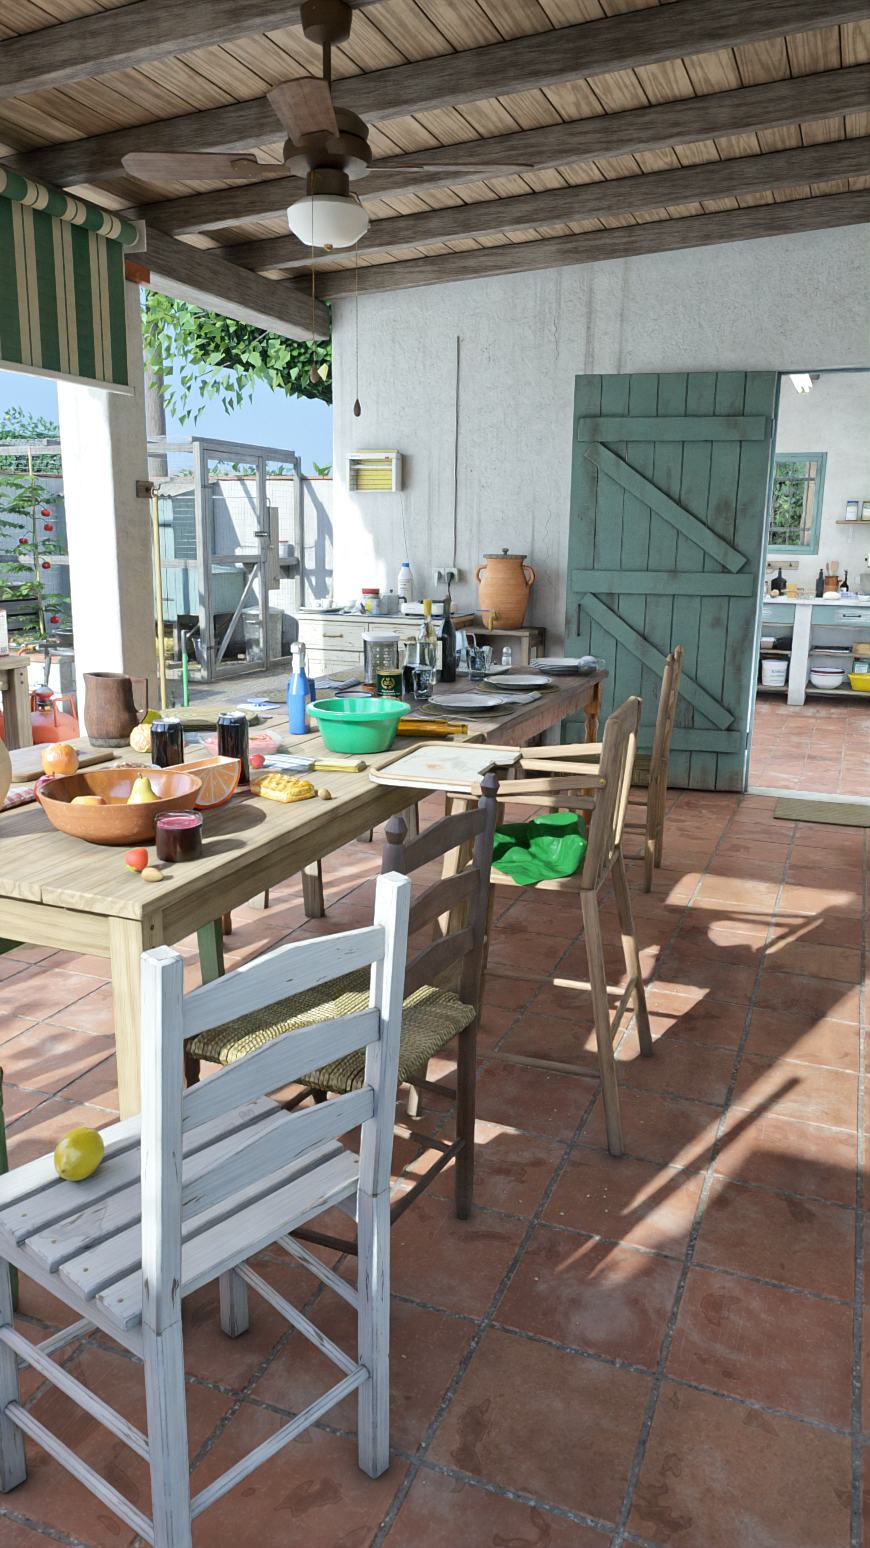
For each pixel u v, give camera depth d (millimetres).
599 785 2107
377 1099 1317
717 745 5304
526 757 2548
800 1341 1716
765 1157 2224
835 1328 1745
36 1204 1322
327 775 2345
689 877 4044
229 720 2191
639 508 5162
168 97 3381
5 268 3499
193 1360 1660
